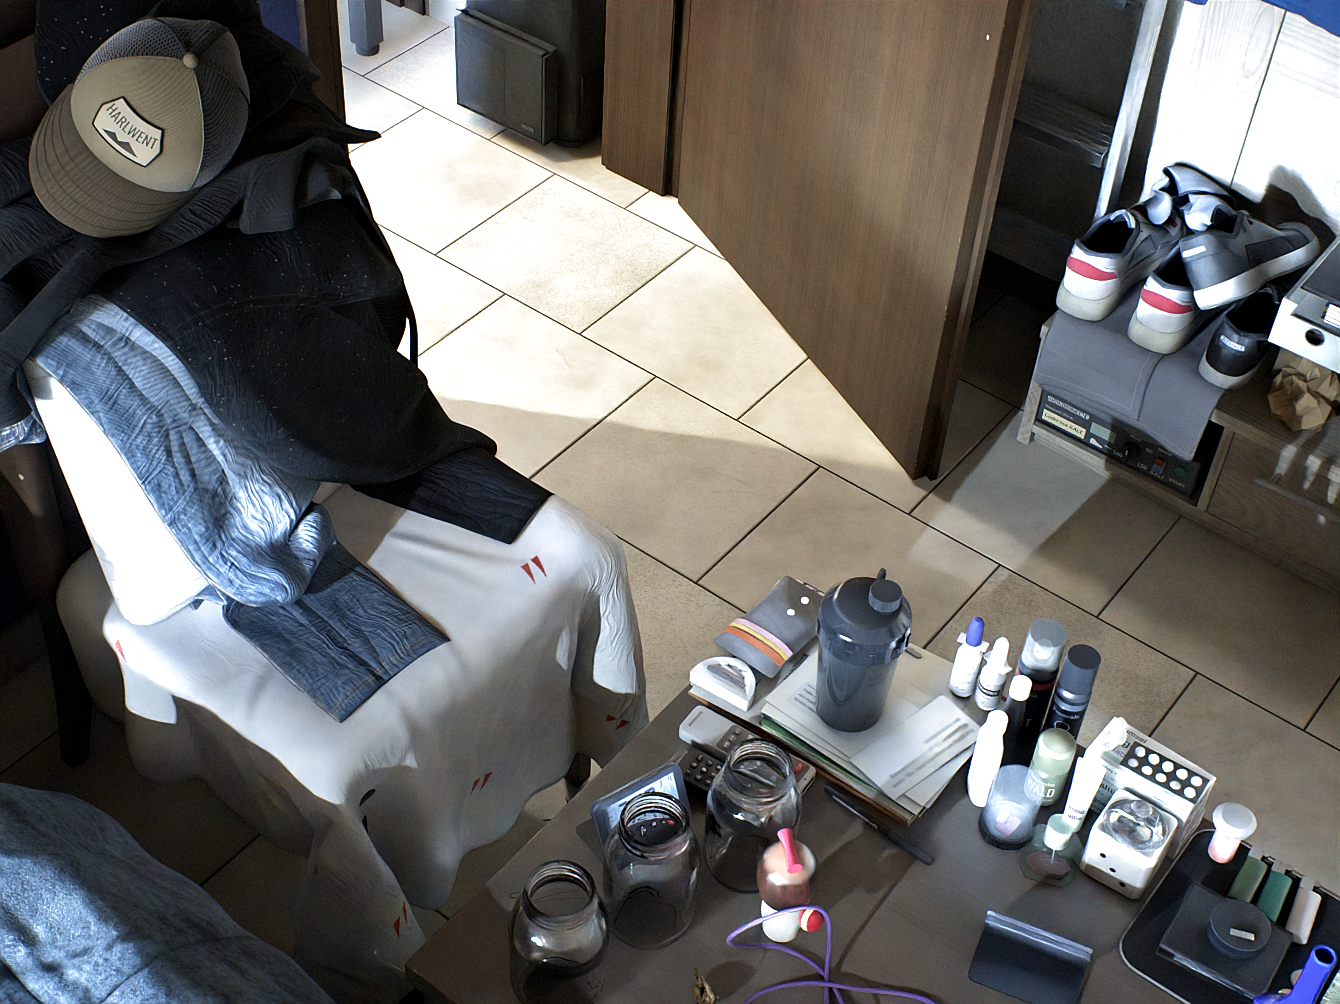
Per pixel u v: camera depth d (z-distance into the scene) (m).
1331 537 2.881
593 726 2.480
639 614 2.859
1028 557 2.987
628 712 2.406
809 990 1.907
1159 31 2.913
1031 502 3.077
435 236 3.500
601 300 3.391
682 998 1.893
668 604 2.876
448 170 3.651
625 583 2.334
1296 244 2.878
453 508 2.301
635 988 1.898
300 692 2.087
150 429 1.989
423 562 2.239
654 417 3.176
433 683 2.114
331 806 2.031
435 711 2.121
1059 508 3.070
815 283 3.191
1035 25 3.125
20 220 1.937
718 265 3.482
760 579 2.923
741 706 2.137
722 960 1.926
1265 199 3.007
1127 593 2.943
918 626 2.871
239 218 2.057
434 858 2.246
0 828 1.827
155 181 1.979
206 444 2.055
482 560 2.248
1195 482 2.998
